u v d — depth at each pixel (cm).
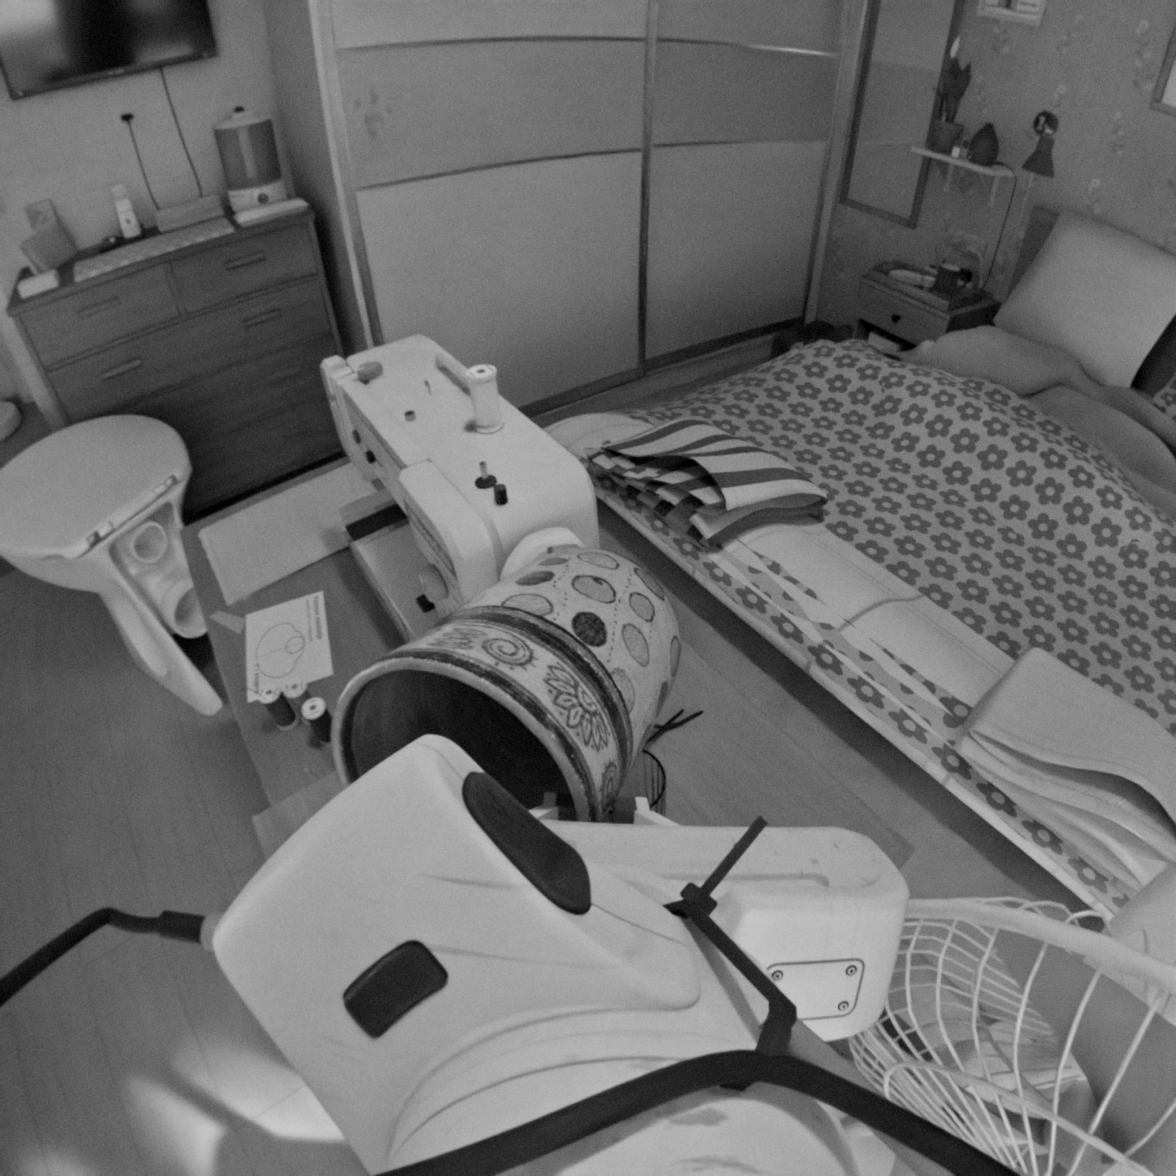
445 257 172.6
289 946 9.8
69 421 127.5
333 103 125.7
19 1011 84.3
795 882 21.3
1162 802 66.4
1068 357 170.6
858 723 98.7
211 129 142.5
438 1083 9.2
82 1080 80.5
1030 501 130.8
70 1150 71.9
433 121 145.5
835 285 290.3
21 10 85.6
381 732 28.5
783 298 290.8
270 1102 88.3
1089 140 184.6
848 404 153.3
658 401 261.5
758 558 102.1
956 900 23.1
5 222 114.6
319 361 173.5
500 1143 6.7
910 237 251.7
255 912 9.9
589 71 164.9
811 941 18.0
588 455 118.7
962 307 224.4
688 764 67.4
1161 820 68.6
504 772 35.1
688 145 207.9
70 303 114.0
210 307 141.6
